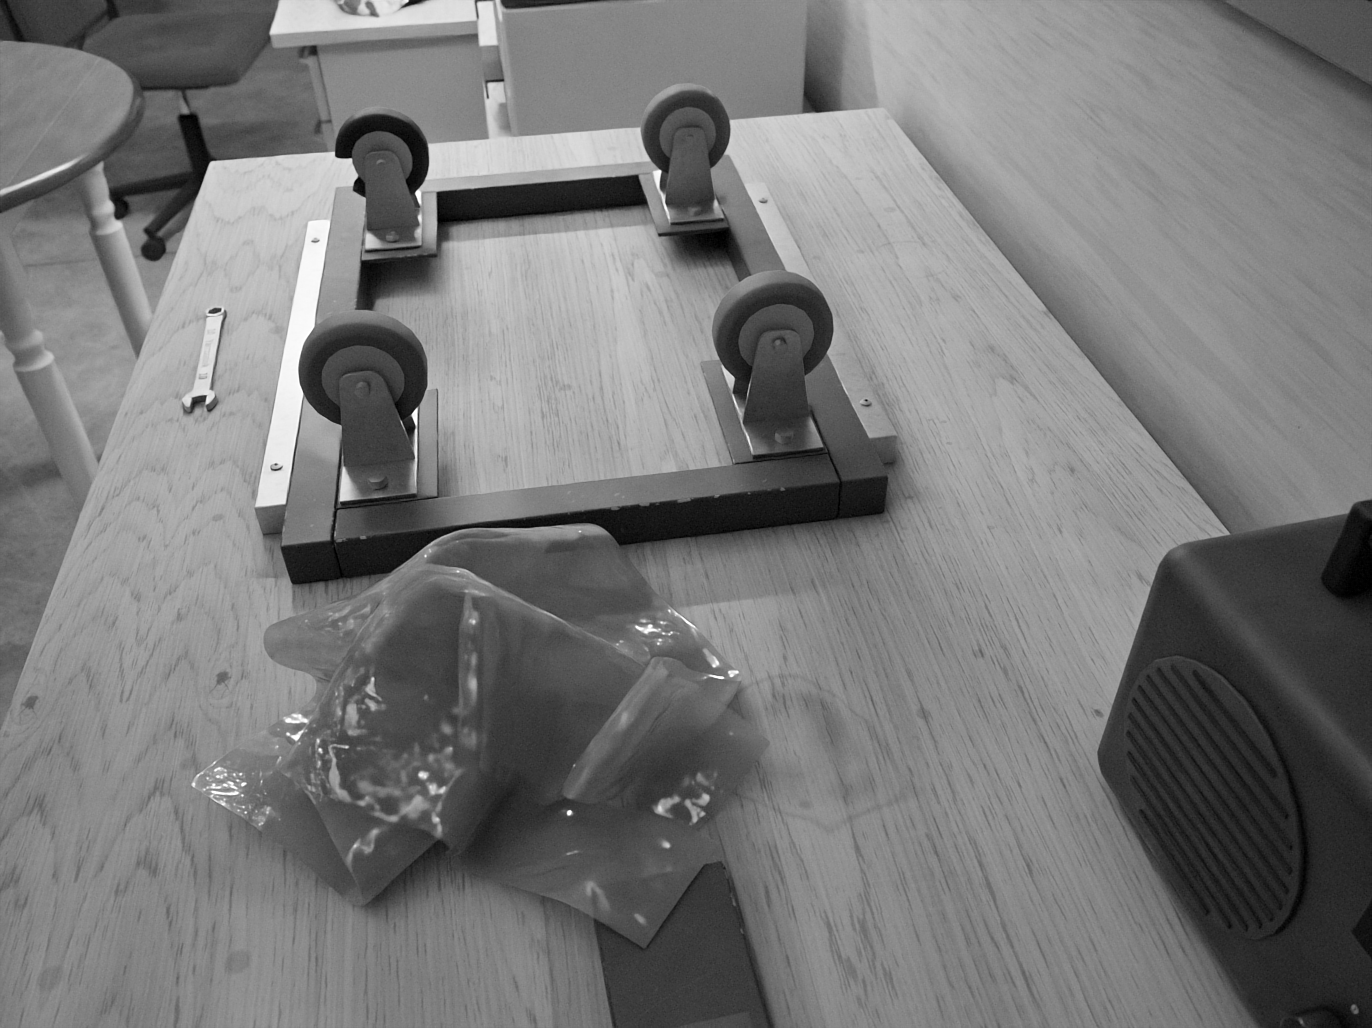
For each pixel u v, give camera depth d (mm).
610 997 465
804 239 1012
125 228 3106
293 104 3789
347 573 684
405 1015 481
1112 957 495
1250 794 434
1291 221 647
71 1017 483
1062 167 907
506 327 907
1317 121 617
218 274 983
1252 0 631
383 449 713
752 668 626
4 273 1575
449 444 789
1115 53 810
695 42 1381
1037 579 675
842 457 719
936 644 637
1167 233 772
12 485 2247
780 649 636
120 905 523
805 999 483
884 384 835
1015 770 571
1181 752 476
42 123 1664
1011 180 1001
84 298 2814
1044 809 553
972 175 1084
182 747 592
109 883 531
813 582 677
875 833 544
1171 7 737
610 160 1152
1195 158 730
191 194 3034
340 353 676
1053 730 589
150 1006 486
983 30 1022
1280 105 645
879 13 1288
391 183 946
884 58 1289
